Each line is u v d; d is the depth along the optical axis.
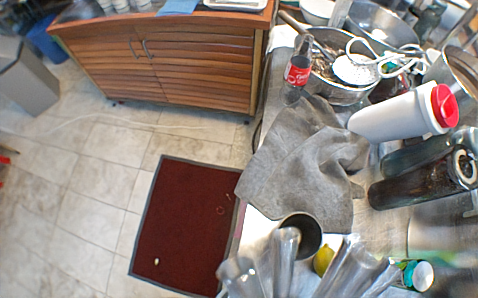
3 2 1.041
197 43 0.824
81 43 0.875
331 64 0.538
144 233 1.176
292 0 0.702
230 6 0.642
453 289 0.238
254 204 0.426
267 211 0.424
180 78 1.075
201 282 1.063
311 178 0.407
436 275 0.280
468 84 0.403
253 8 0.634
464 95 0.305
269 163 0.472
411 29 0.552
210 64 0.935
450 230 0.270
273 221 0.428
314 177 0.408
